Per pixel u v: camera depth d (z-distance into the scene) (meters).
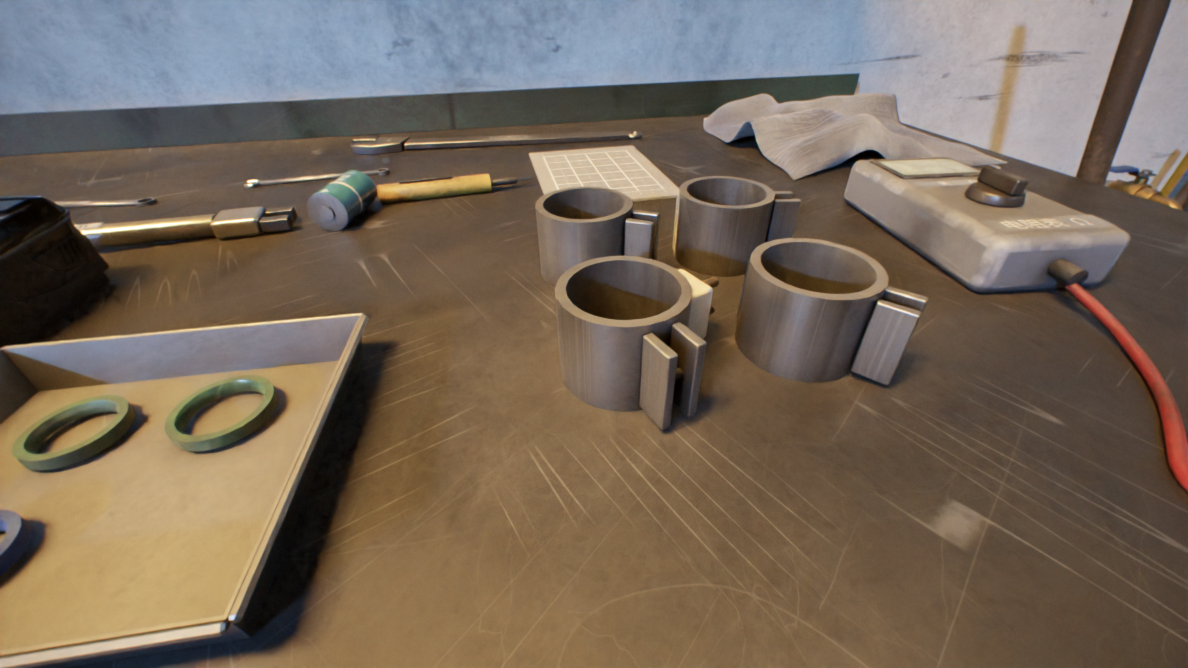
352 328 0.252
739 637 0.145
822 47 0.766
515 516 0.180
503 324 0.285
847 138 0.505
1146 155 1.017
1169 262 0.335
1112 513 0.178
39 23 0.578
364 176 0.427
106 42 0.599
